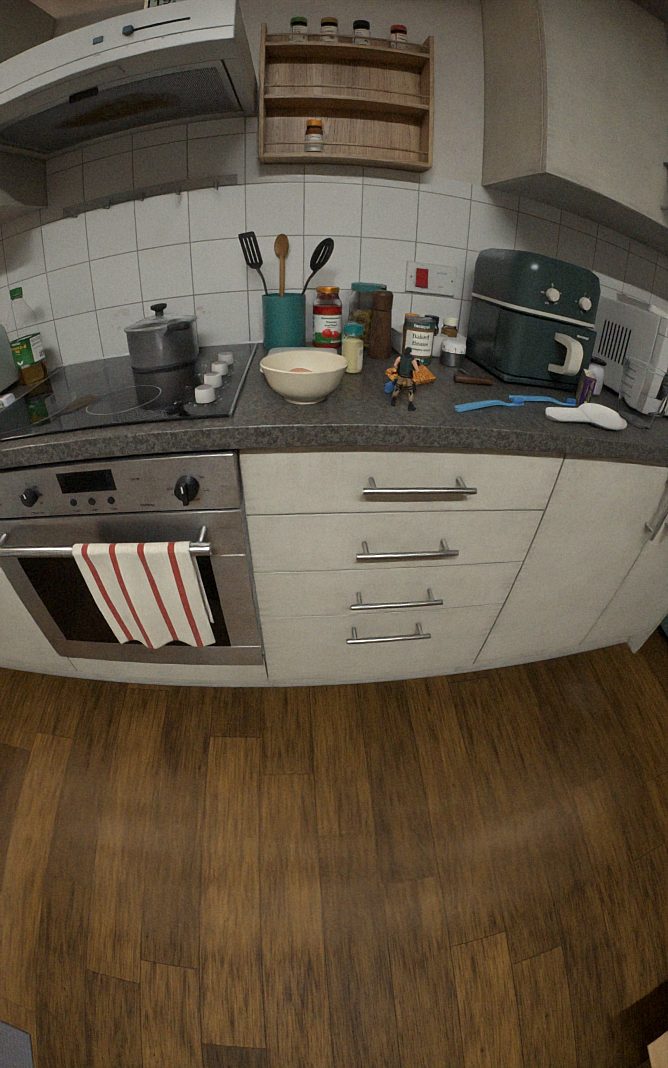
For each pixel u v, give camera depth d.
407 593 0.857
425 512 0.720
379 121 0.641
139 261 0.843
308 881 0.737
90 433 0.570
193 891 0.692
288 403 0.641
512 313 0.701
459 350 0.844
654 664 1.170
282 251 0.860
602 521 0.763
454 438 0.598
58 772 0.892
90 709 1.079
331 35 0.427
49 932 0.503
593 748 0.959
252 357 0.874
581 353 0.670
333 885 0.729
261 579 0.804
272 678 1.051
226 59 0.333
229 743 1.042
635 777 0.845
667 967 0.305
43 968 0.407
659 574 0.916
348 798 0.921
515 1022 0.349
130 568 0.649
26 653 0.970
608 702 1.080
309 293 0.949
